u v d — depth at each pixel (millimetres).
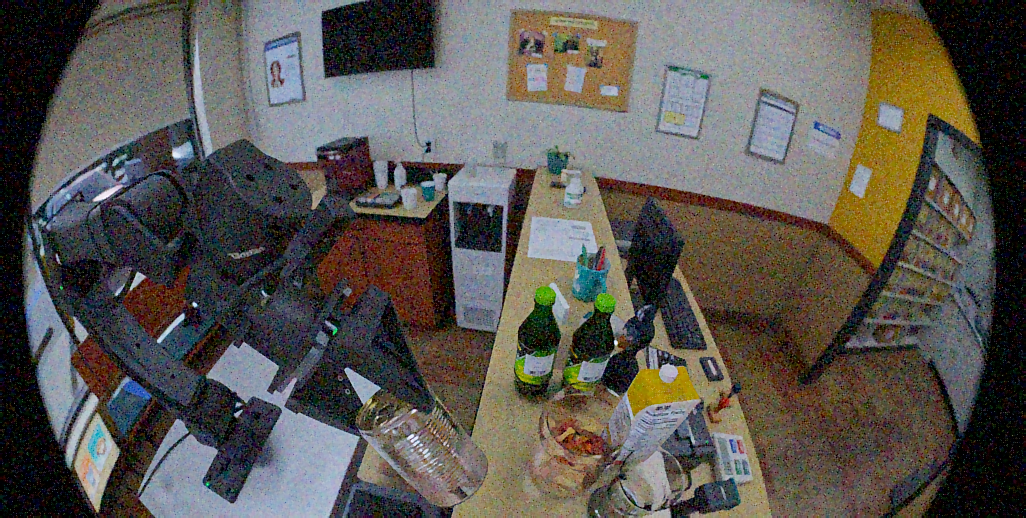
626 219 1846
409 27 1311
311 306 207
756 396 1577
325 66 1452
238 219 133
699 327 1071
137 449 791
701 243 1843
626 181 1703
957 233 945
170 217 143
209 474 267
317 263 287
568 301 735
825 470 1013
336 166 1652
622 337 464
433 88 1573
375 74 1551
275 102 1678
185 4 830
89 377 535
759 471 586
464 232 1782
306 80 1589
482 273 1784
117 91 640
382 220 1507
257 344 176
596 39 1309
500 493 369
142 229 113
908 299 1319
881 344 1640
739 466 588
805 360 1625
